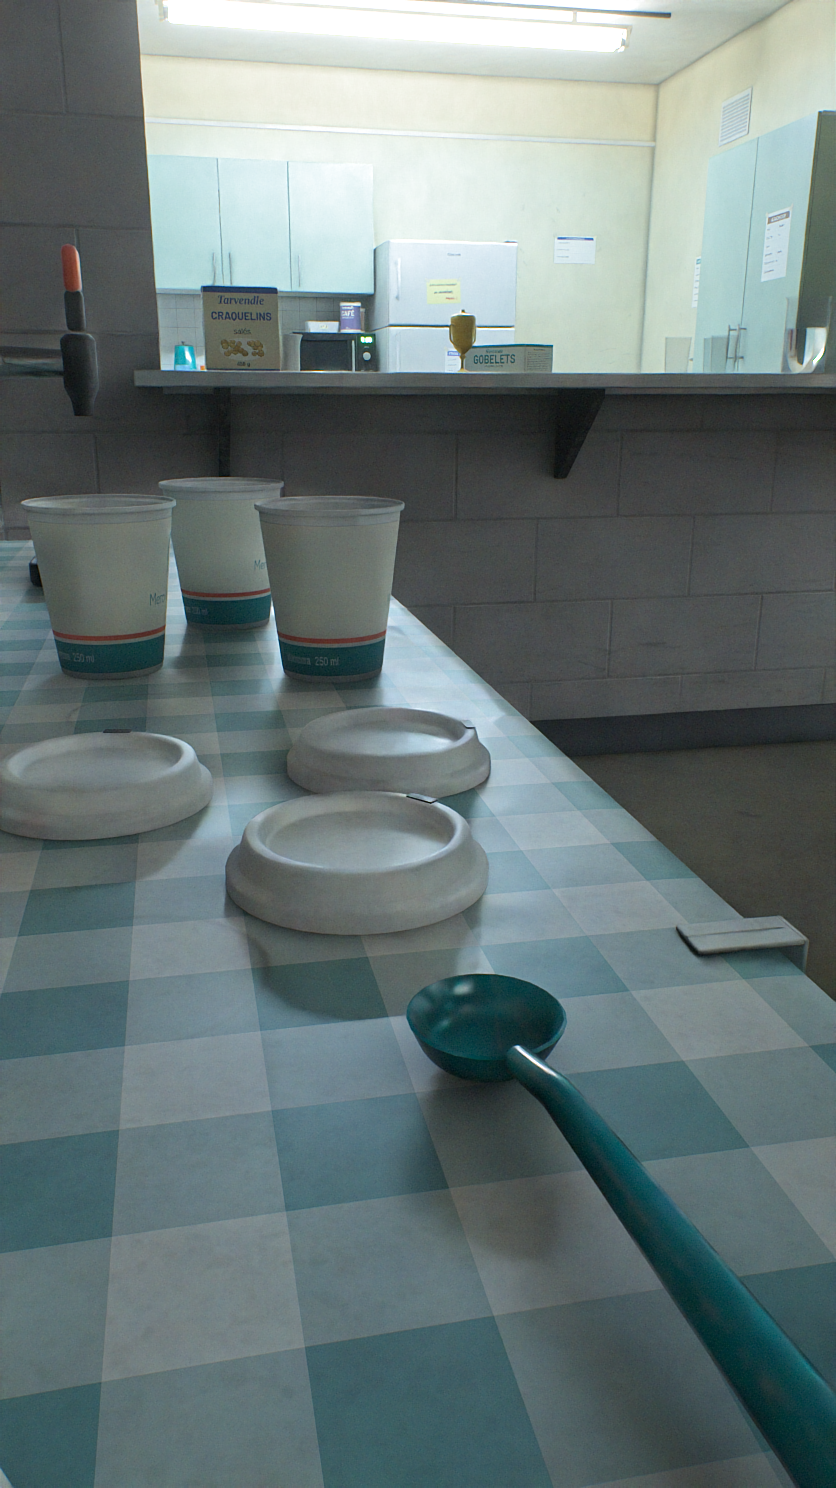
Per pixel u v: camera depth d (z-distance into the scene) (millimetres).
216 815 414
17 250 2288
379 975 301
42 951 314
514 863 372
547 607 2739
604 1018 281
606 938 322
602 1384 178
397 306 6489
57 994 292
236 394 2451
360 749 454
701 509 2746
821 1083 255
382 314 6691
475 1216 214
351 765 431
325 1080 255
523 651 2759
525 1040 265
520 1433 170
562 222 7245
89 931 325
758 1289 197
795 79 5625
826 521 2823
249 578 723
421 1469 165
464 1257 204
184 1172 226
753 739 2958
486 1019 272
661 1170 227
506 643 2744
